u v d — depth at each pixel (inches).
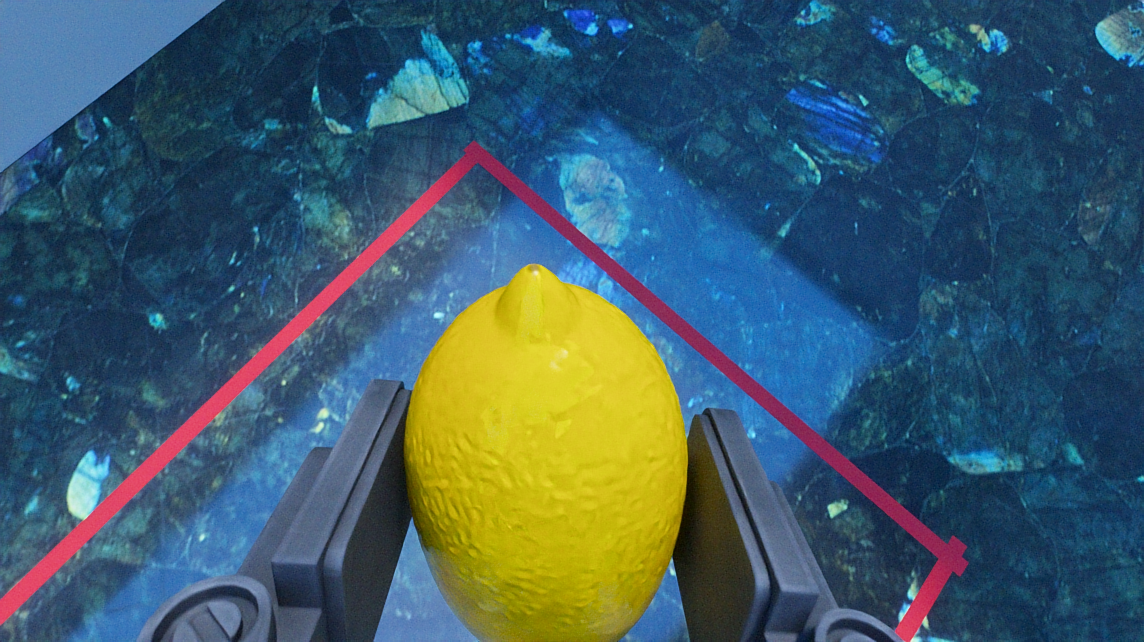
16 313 17.66
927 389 18.81
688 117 20.76
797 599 2.71
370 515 3.04
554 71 20.90
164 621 2.31
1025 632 17.15
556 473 2.81
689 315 18.94
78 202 18.64
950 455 18.32
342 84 20.25
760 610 2.82
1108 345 19.57
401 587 16.44
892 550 17.50
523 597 3.17
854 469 18.02
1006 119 21.56
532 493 2.82
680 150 20.42
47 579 15.96
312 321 18.14
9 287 17.84
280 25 20.68
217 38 20.40
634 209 19.75
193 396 17.38
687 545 3.93
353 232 18.95
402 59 20.64
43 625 15.68
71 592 15.92
